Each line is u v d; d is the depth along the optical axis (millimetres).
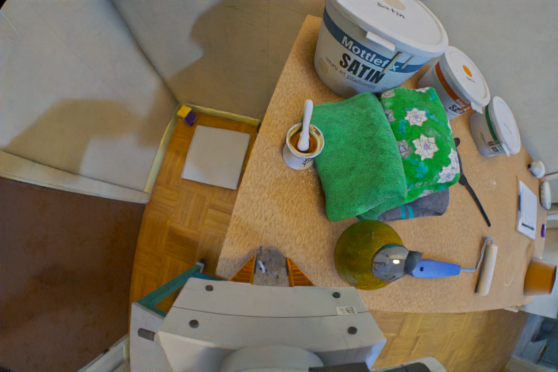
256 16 389
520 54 160
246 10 372
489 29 175
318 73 309
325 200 261
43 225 324
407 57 181
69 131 377
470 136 333
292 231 281
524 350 1025
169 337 86
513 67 205
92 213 570
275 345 87
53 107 281
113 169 652
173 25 431
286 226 281
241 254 272
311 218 285
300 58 315
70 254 455
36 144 257
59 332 319
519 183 340
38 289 270
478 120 306
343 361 96
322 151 258
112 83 487
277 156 291
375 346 95
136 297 907
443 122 220
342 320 117
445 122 220
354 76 250
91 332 524
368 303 276
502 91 289
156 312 391
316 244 281
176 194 1000
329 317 120
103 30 324
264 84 694
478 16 167
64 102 317
